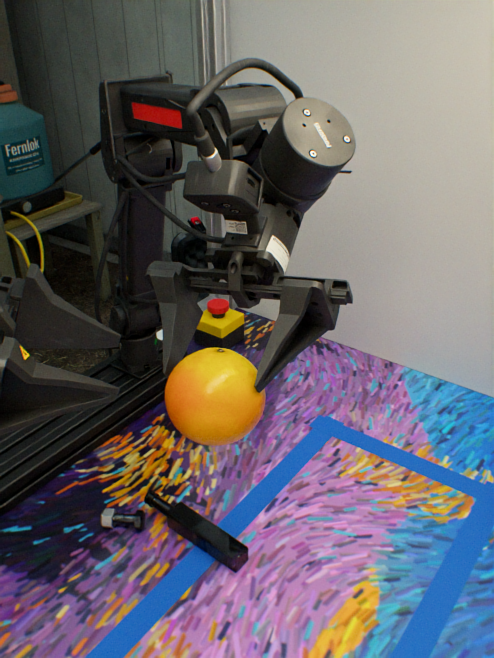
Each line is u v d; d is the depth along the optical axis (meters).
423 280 0.973
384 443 0.895
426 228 0.933
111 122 0.688
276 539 0.748
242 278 0.478
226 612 0.663
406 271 0.985
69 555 0.730
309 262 1.095
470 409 0.961
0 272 2.284
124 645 0.632
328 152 0.451
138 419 0.949
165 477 0.841
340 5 0.867
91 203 2.661
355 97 0.912
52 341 0.460
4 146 2.346
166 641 0.635
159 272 0.481
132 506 0.796
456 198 0.885
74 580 0.700
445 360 1.011
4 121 2.325
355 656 0.619
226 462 0.865
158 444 0.899
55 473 0.838
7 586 0.694
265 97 0.523
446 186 0.886
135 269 0.845
